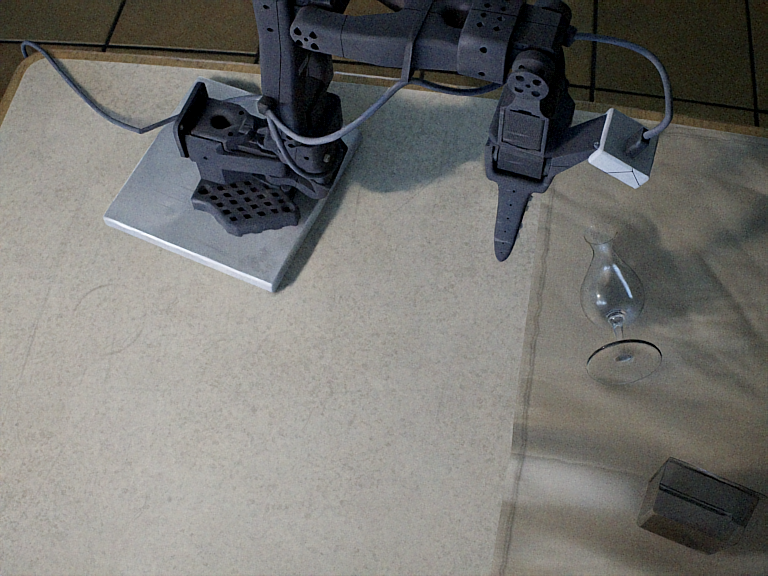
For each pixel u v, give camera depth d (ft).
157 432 2.457
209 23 6.372
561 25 1.917
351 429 2.449
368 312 2.597
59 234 2.738
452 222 2.716
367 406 2.477
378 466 2.403
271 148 2.522
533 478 2.354
